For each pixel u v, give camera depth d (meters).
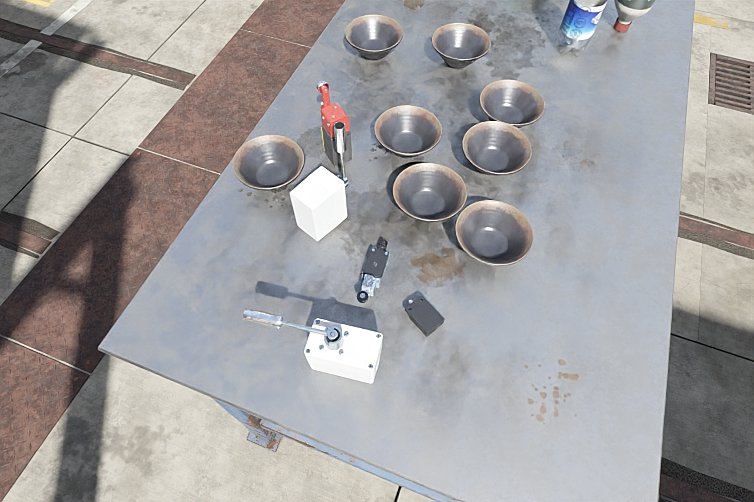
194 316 0.734
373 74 1.022
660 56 1.060
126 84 2.256
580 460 0.634
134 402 1.508
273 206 0.841
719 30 2.506
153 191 1.930
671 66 1.043
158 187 1.941
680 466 1.424
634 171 0.890
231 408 1.076
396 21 1.027
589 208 0.845
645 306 0.749
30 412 1.486
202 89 2.238
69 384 1.532
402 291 0.759
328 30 1.098
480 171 0.887
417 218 0.765
